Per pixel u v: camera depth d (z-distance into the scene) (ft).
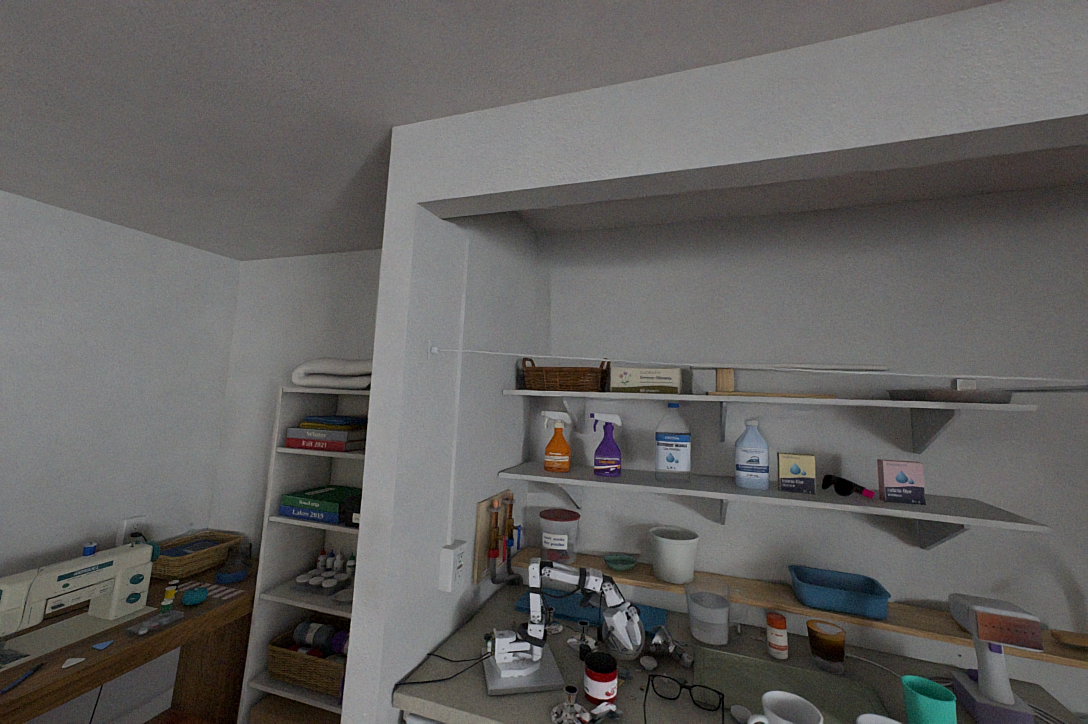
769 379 4.890
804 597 4.131
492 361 4.693
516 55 2.809
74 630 4.800
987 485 4.215
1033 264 4.306
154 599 5.453
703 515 4.937
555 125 3.148
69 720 5.778
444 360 3.829
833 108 2.591
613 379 4.684
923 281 4.554
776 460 4.776
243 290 7.606
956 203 4.551
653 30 2.592
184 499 6.881
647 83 2.968
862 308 4.692
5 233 5.198
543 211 5.212
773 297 4.975
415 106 3.342
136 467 6.312
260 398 7.194
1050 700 3.396
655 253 5.452
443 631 3.811
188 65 3.020
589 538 5.296
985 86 2.378
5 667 4.211
